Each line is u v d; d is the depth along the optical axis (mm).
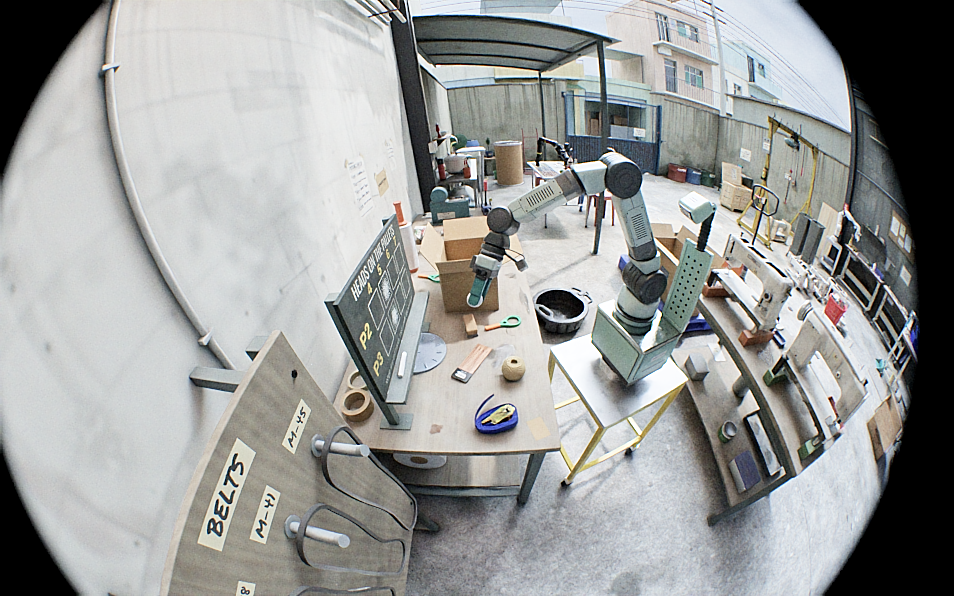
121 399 233
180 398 366
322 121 868
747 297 925
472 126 6130
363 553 433
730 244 990
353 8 891
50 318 103
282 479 286
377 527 522
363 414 851
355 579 374
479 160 4228
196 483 164
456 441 779
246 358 569
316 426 386
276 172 664
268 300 664
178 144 324
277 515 256
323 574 296
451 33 2054
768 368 746
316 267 903
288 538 259
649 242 648
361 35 1059
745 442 913
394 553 579
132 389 260
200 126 366
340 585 324
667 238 2052
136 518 175
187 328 405
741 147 4051
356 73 1087
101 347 207
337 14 770
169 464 299
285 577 221
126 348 259
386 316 786
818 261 2137
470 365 989
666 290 1934
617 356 866
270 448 280
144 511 200
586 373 990
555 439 734
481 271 715
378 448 785
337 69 902
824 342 400
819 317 434
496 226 692
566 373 1022
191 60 259
